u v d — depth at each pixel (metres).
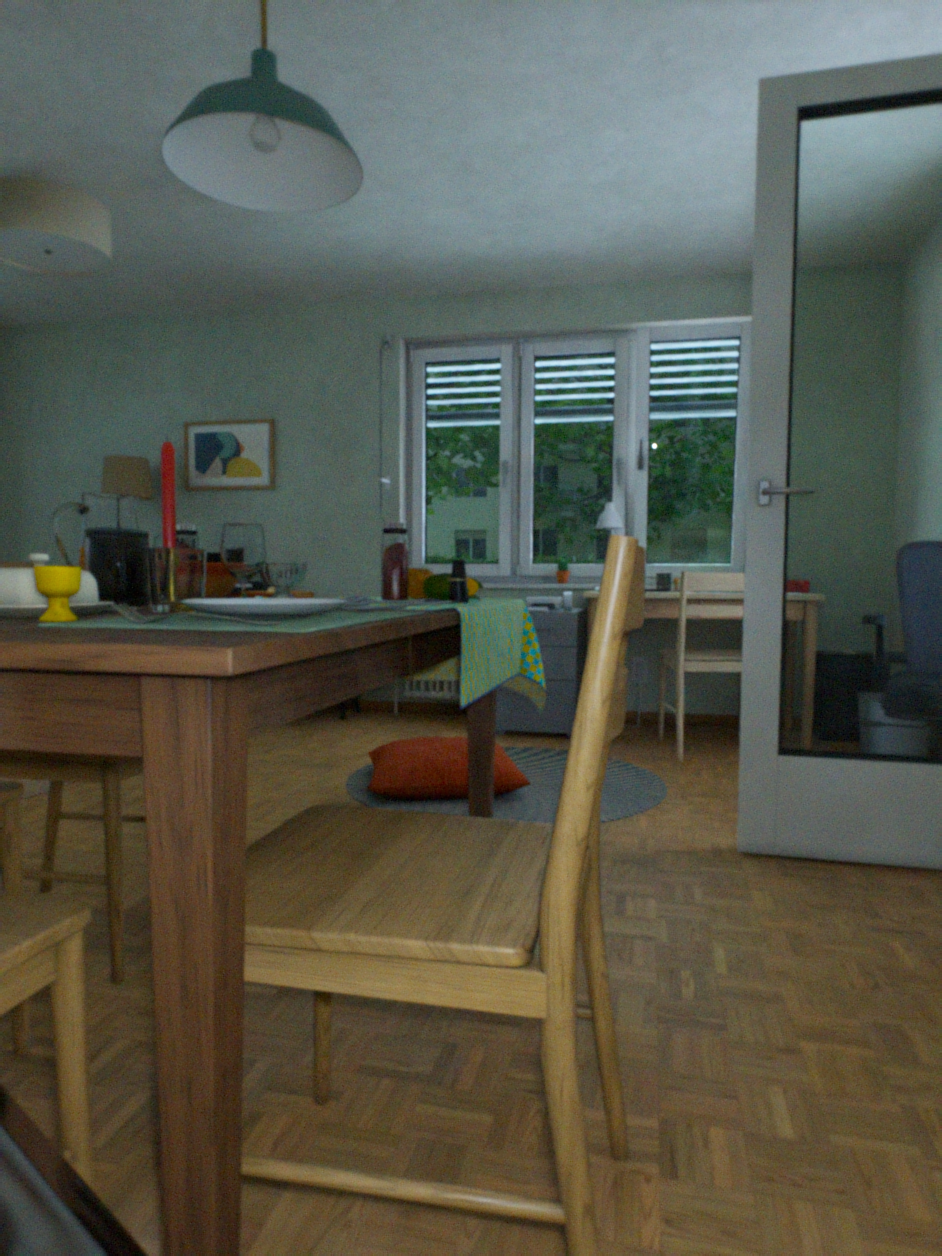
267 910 0.821
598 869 1.089
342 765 3.417
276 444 4.854
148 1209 1.013
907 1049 1.371
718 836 2.504
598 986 1.091
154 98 2.724
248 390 4.872
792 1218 1.006
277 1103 1.219
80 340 5.102
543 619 3.990
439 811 2.732
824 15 2.302
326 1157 1.106
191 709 0.665
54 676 0.705
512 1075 1.292
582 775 0.716
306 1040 1.386
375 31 2.382
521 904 0.840
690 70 2.555
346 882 0.898
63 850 2.336
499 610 1.602
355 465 4.753
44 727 0.711
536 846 1.023
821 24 2.339
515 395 4.632
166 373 4.985
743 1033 1.416
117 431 5.083
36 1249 0.250
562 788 0.729
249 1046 1.367
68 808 2.758
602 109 2.770
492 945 0.747
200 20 2.340
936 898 2.025
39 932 0.767
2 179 3.167
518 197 3.413
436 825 1.107
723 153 3.050
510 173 3.211
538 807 2.788
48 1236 0.254
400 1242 0.966
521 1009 0.742
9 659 0.634
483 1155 1.112
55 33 2.400
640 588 0.787
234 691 0.699
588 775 0.716
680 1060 1.335
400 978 0.766
